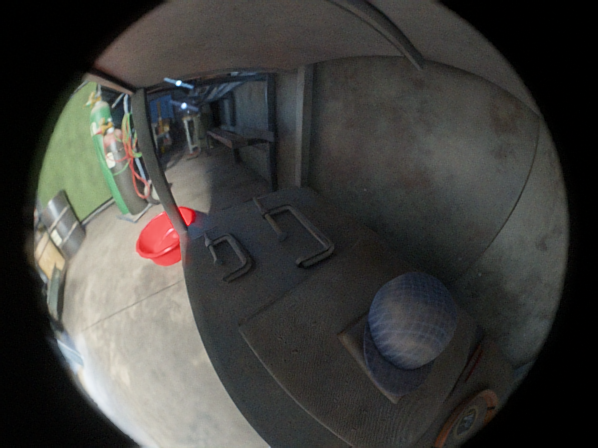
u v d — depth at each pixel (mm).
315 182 740
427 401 106
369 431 92
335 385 169
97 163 613
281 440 109
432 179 315
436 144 263
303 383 174
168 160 2246
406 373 138
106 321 287
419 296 172
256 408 164
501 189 151
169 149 3385
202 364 345
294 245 477
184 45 80
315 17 76
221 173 1447
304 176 714
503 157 118
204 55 148
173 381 258
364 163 480
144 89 154
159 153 2482
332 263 364
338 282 317
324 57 245
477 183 208
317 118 544
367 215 565
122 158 586
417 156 324
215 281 372
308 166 731
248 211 597
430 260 398
